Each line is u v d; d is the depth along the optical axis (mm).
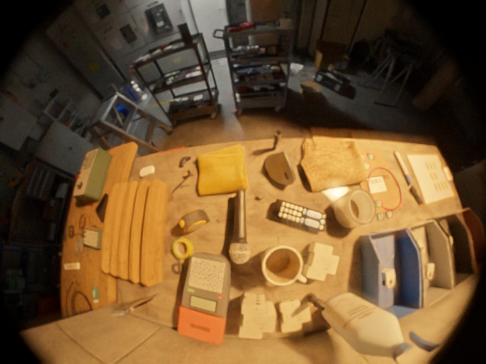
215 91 1508
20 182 843
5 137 583
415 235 265
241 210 349
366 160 376
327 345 191
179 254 357
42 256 989
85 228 412
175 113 1424
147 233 318
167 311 314
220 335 243
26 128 841
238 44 2077
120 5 820
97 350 133
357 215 333
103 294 343
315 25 1486
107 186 498
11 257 655
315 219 333
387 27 1069
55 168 1307
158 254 348
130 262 293
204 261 312
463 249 158
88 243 390
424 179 311
